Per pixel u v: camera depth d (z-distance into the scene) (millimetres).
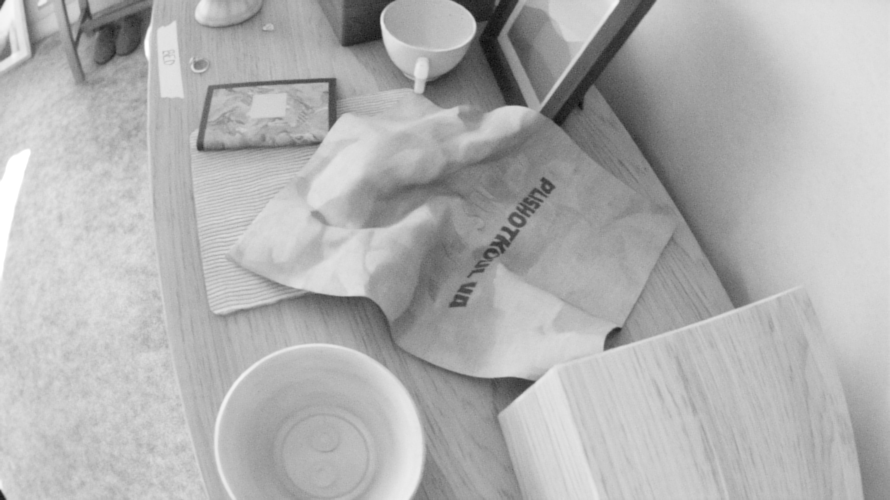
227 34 517
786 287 423
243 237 390
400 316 363
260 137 434
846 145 321
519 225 430
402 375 370
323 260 373
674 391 264
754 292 466
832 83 316
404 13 501
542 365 327
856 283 339
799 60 342
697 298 439
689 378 269
